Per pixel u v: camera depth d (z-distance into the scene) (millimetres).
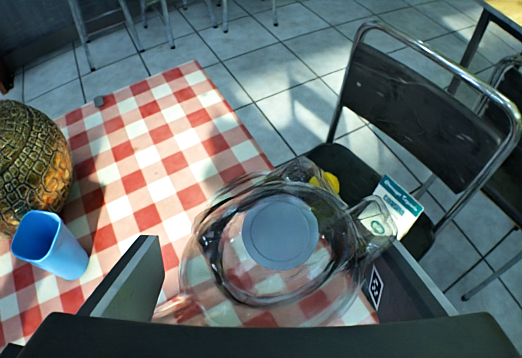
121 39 2057
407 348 51
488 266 1139
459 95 1677
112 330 55
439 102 561
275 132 1539
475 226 1238
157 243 120
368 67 646
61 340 51
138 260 101
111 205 478
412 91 598
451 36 2022
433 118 588
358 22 2083
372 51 621
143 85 628
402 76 598
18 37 1840
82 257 406
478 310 1048
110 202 481
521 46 2010
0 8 1630
